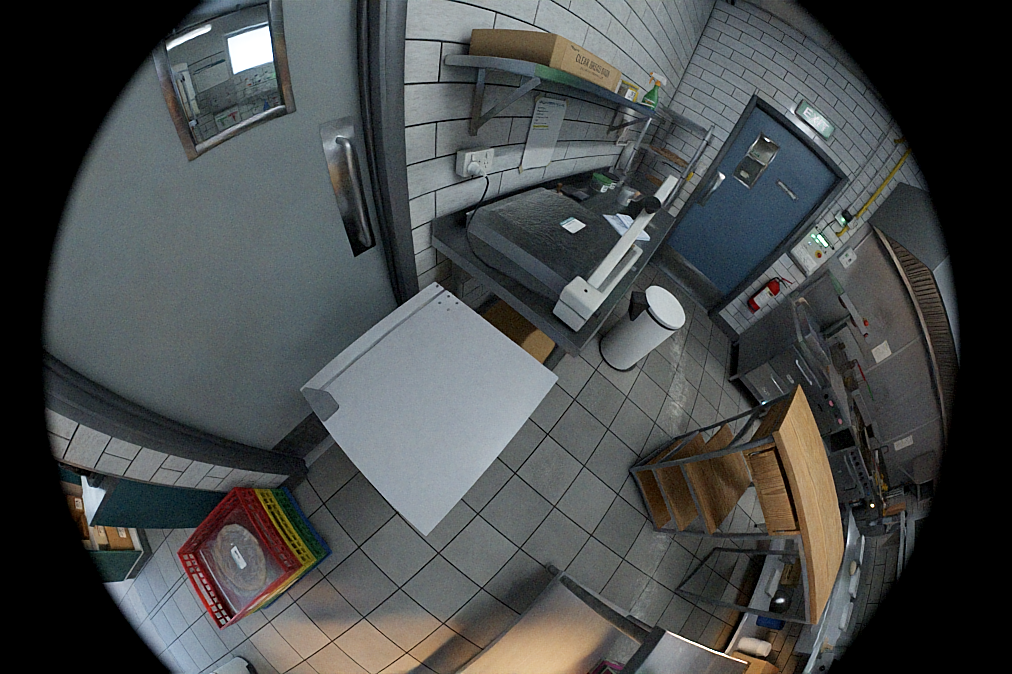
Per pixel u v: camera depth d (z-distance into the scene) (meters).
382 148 0.418
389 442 0.481
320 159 0.374
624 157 1.366
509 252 0.727
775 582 0.683
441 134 0.491
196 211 0.216
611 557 1.075
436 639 0.737
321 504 0.986
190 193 0.185
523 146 0.731
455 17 0.233
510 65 0.273
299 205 0.413
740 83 0.701
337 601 0.737
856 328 0.891
